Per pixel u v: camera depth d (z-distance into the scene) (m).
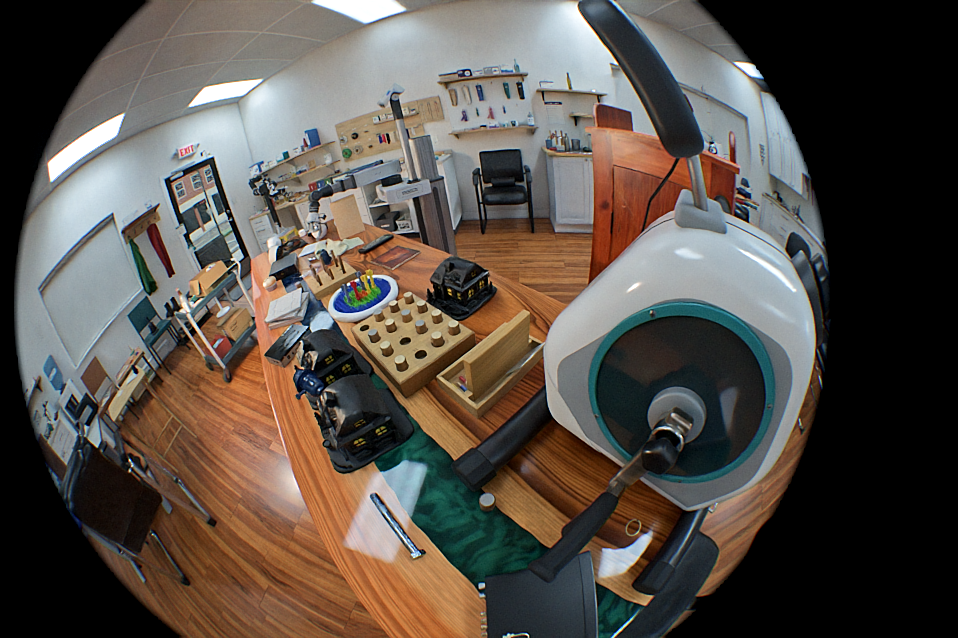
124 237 1.716
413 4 1.670
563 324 0.285
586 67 1.785
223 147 3.050
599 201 0.631
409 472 0.430
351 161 3.410
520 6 1.495
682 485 0.152
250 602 0.454
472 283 0.738
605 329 0.219
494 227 3.154
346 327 0.824
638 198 0.500
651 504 0.234
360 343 0.700
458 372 0.591
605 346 0.222
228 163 3.237
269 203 3.212
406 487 0.406
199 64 1.187
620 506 0.263
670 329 0.153
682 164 0.329
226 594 0.441
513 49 1.957
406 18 1.935
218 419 1.527
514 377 0.519
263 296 1.163
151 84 0.834
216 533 0.780
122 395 0.893
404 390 0.555
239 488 1.068
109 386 1.351
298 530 0.885
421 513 0.361
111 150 1.099
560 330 0.289
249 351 2.155
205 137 2.651
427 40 2.122
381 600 0.226
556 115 2.333
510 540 0.288
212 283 1.744
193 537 0.700
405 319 0.689
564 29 1.535
